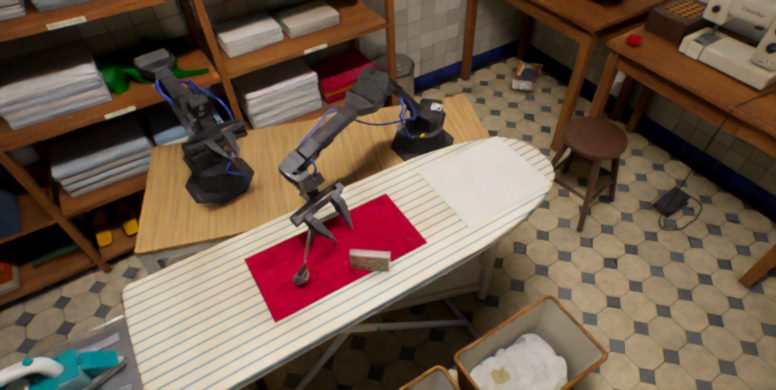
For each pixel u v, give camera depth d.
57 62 1.722
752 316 1.968
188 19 2.027
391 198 1.289
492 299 2.050
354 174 1.485
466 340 1.923
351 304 1.069
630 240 2.252
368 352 1.896
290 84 2.148
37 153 2.045
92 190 1.959
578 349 1.663
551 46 3.157
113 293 2.105
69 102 1.692
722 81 1.880
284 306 1.066
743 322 1.951
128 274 2.173
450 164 1.373
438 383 1.584
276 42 2.025
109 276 2.168
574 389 1.778
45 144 2.075
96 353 0.958
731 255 2.181
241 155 1.556
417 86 3.123
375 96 1.190
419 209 1.260
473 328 1.936
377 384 1.807
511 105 2.999
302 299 1.078
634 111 2.716
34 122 1.671
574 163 2.624
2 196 1.803
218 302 1.078
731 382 1.784
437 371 1.531
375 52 2.749
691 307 2.002
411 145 1.511
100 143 1.960
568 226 2.319
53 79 1.645
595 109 2.379
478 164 1.372
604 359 1.535
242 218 1.369
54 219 1.869
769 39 1.739
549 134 2.798
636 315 1.982
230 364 0.977
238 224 1.354
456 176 1.340
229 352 0.995
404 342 1.923
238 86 2.140
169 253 1.327
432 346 1.909
